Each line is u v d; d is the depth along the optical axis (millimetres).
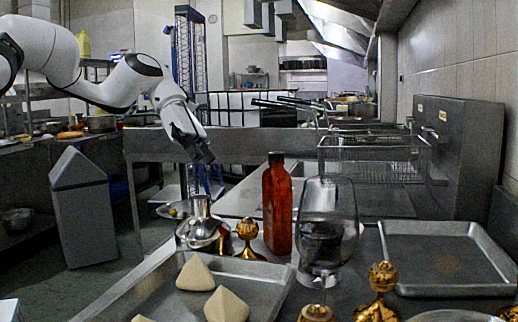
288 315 511
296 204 995
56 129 3023
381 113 3173
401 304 517
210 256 647
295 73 11846
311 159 1659
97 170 2262
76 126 3394
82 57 3379
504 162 764
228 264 636
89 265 2342
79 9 6186
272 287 592
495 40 797
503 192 678
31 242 2682
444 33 1330
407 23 2338
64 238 2195
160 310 525
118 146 4002
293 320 498
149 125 3575
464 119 747
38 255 2454
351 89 9156
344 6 2713
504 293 487
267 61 9586
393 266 476
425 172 962
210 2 7692
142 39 6242
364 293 558
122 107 900
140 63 843
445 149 911
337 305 530
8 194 2939
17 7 5069
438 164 989
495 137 735
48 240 2738
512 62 704
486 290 492
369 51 4772
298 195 1078
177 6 2823
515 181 696
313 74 11694
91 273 2230
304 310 387
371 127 2821
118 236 2862
